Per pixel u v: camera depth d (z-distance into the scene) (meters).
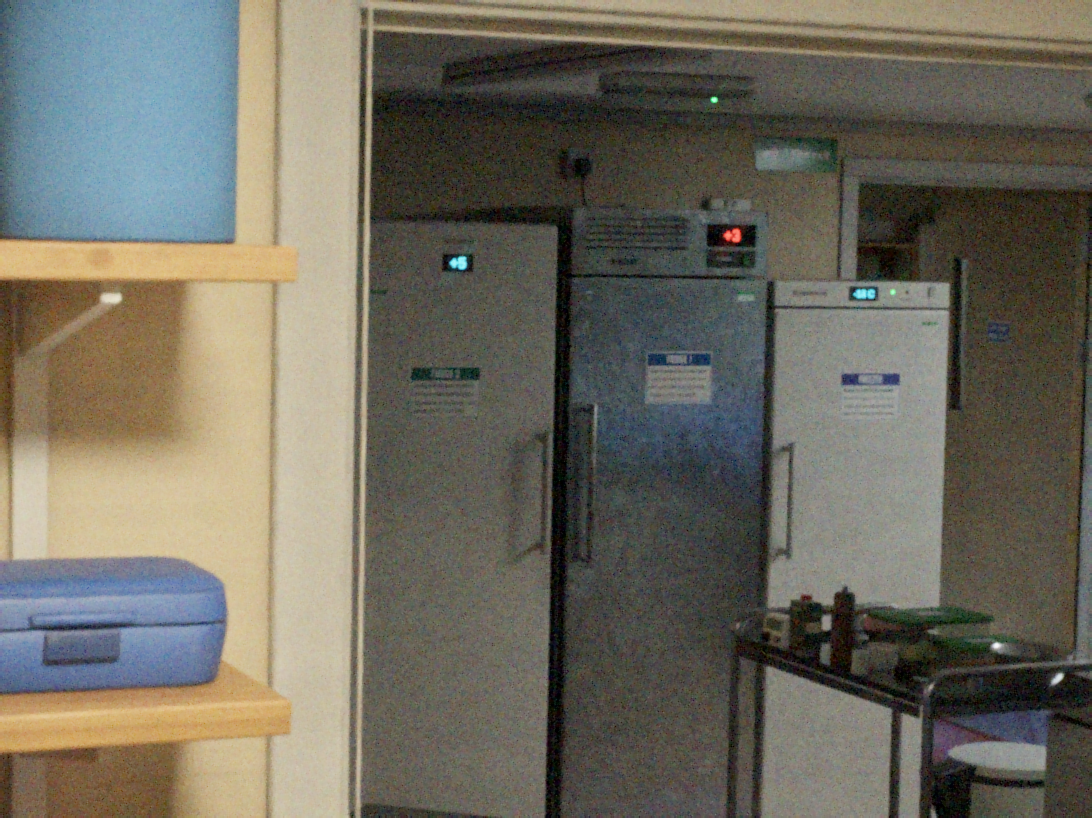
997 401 8.958
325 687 1.908
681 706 7.057
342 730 1.917
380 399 6.633
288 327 1.875
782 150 7.816
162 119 1.611
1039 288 8.685
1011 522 8.871
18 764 1.818
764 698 7.180
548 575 6.871
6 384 1.806
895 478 7.300
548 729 7.003
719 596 7.080
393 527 6.675
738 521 7.087
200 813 1.890
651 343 6.934
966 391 9.159
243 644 1.893
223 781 1.895
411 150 7.321
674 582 7.019
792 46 2.098
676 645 7.036
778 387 7.119
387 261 6.612
